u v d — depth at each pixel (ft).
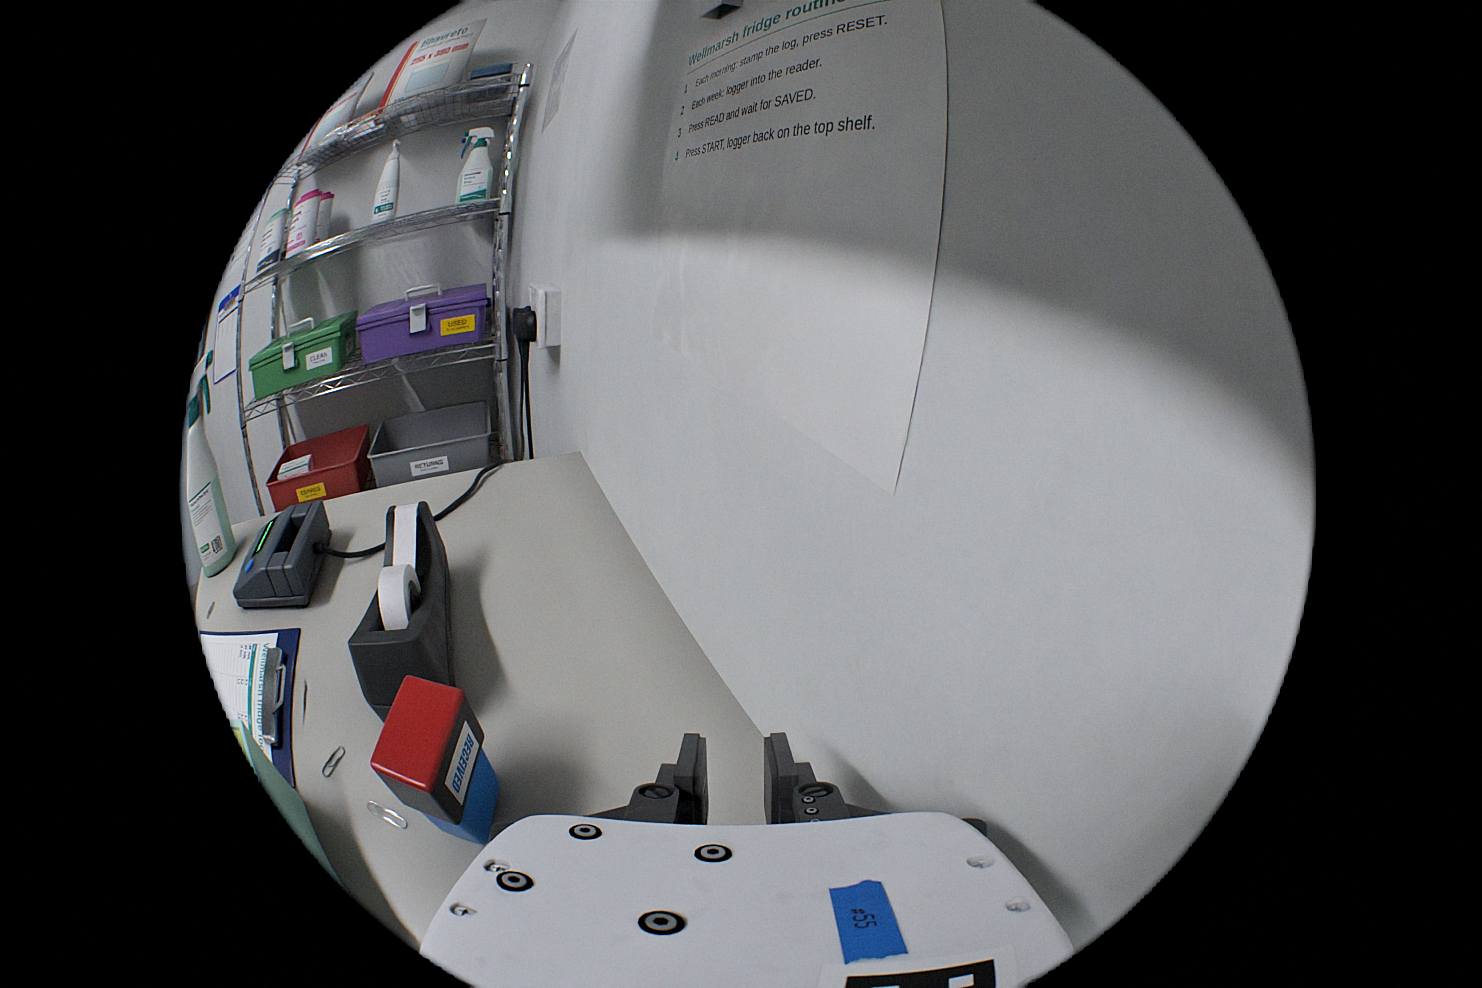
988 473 0.404
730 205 0.665
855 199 0.461
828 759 0.699
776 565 0.743
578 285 1.592
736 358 0.737
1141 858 0.210
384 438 4.091
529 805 0.677
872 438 0.524
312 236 2.292
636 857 0.233
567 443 2.109
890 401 0.491
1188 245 0.184
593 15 1.338
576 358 1.728
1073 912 0.264
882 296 0.468
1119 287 0.255
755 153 0.584
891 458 0.505
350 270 3.350
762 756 0.844
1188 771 0.202
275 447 3.515
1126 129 0.180
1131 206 0.217
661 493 1.124
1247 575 0.183
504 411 3.817
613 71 1.092
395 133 2.802
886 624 0.550
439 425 4.479
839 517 0.598
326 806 0.465
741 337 0.713
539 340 1.917
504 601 1.127
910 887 0.187
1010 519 0.389
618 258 1.170
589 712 0.889
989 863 0.202
